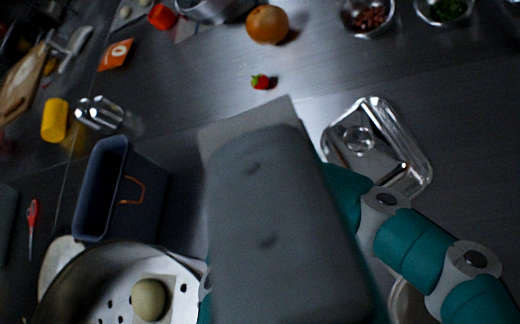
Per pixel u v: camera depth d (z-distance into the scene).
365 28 0.694
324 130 0.680
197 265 0.479
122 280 0.632
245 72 0.866
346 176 0.129
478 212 0.496
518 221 0.457
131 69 1.172
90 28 1.526
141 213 0.814
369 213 0.119
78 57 1.489
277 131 0.066
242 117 0.074
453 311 0.091
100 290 0.658
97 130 1.161
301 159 0.059
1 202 1.305
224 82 0.894
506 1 0.562
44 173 1.299
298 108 0.747
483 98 0.543
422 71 0.622
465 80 0.570
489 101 0.536
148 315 0.544
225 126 0.074
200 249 0.761
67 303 0.641
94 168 0.842
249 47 0.890
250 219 0.051
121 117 1.089
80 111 1.093
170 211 0.846
